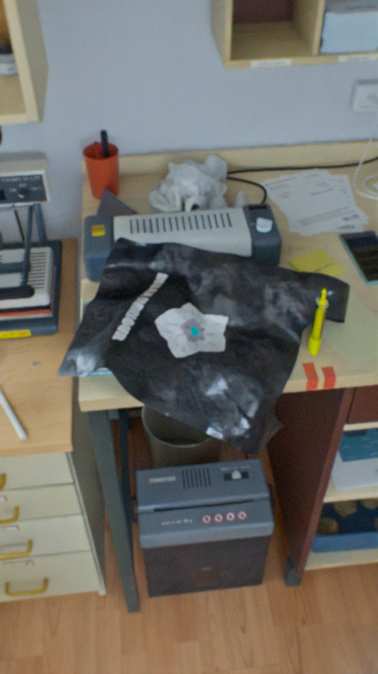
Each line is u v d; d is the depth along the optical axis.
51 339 1.275
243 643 1.567
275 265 1.158
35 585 1.524
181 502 1.450
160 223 1.157
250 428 0.976
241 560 1.546
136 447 1.973
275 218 1.287
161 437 1.936
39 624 1.603
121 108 1.315
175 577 1.574
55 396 1.172
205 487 1.475
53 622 1.606
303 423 1.355
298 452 1.426
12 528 1.315
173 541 1.427
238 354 0.993
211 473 1.501
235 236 1.127
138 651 1.556
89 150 1.307
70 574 1.503
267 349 1.001
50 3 1.159
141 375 0.972
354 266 1.178
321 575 1.684
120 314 1.012
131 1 1.171
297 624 1.597
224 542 1.467
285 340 1.023
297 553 1.530
